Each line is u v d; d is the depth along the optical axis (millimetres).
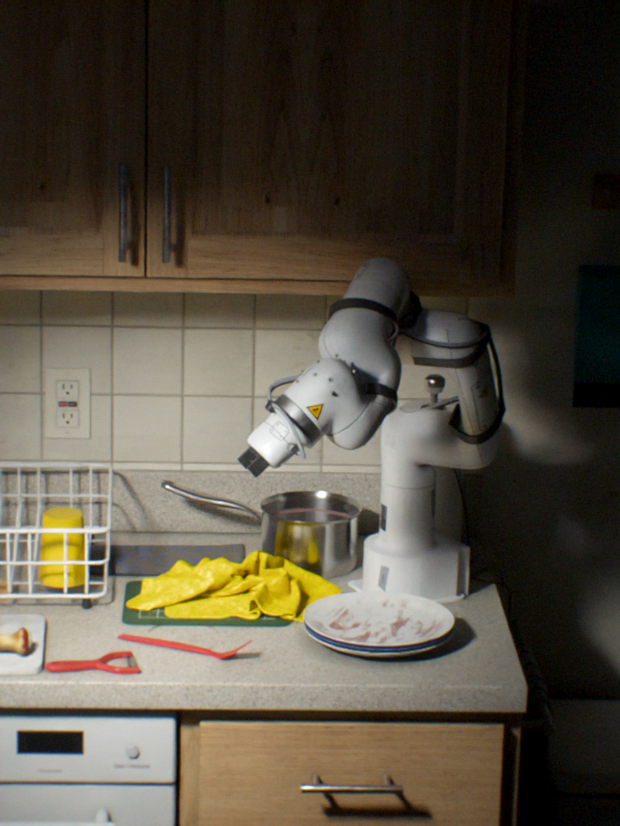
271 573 3437
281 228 3275
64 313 3622
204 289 3307
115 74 3200
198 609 3362
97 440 3680
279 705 3128
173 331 3636
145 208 3574
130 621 3319
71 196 3246
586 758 3563
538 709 3342
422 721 3173
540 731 3464
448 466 3374
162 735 3156
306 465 3704
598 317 3572
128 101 3211
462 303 3640
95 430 3675
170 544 3652
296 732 3156
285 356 3653
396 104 3226
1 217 3255
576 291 3596
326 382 3017
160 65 3199
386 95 3222
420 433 3358
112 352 3643
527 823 3566
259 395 3670
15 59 3191
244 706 3127
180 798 3199
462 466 3359
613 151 3583
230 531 3706
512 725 3186
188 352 3646
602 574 3770
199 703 3123
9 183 3238
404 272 3191
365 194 3259
